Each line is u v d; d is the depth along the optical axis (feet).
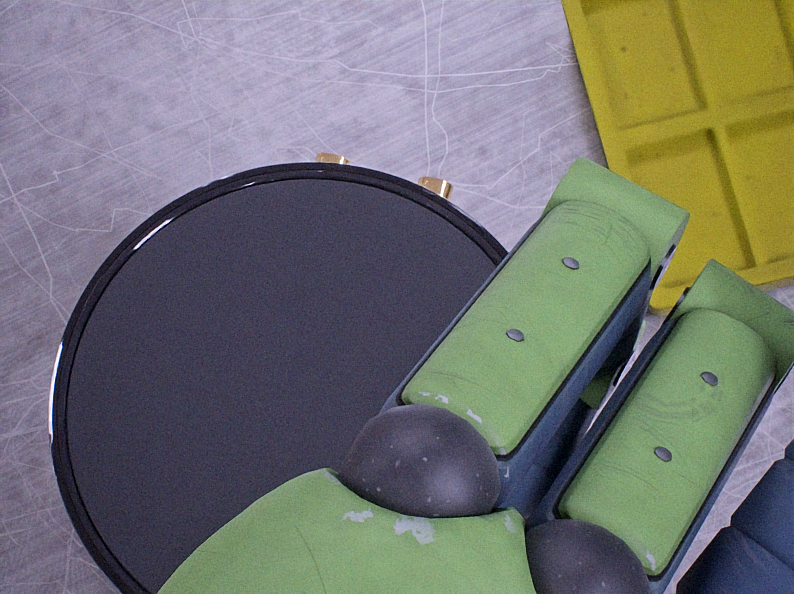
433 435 0.838
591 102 1.779
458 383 0.867
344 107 1.844
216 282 1.674
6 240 1.825
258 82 1.852
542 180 1.821
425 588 0.815
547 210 0.998
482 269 1.669
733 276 0.989
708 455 0.903
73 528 1.761
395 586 0.815
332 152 1.834
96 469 1.641
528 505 1.147
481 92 1.843
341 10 1.866
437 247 1.675
